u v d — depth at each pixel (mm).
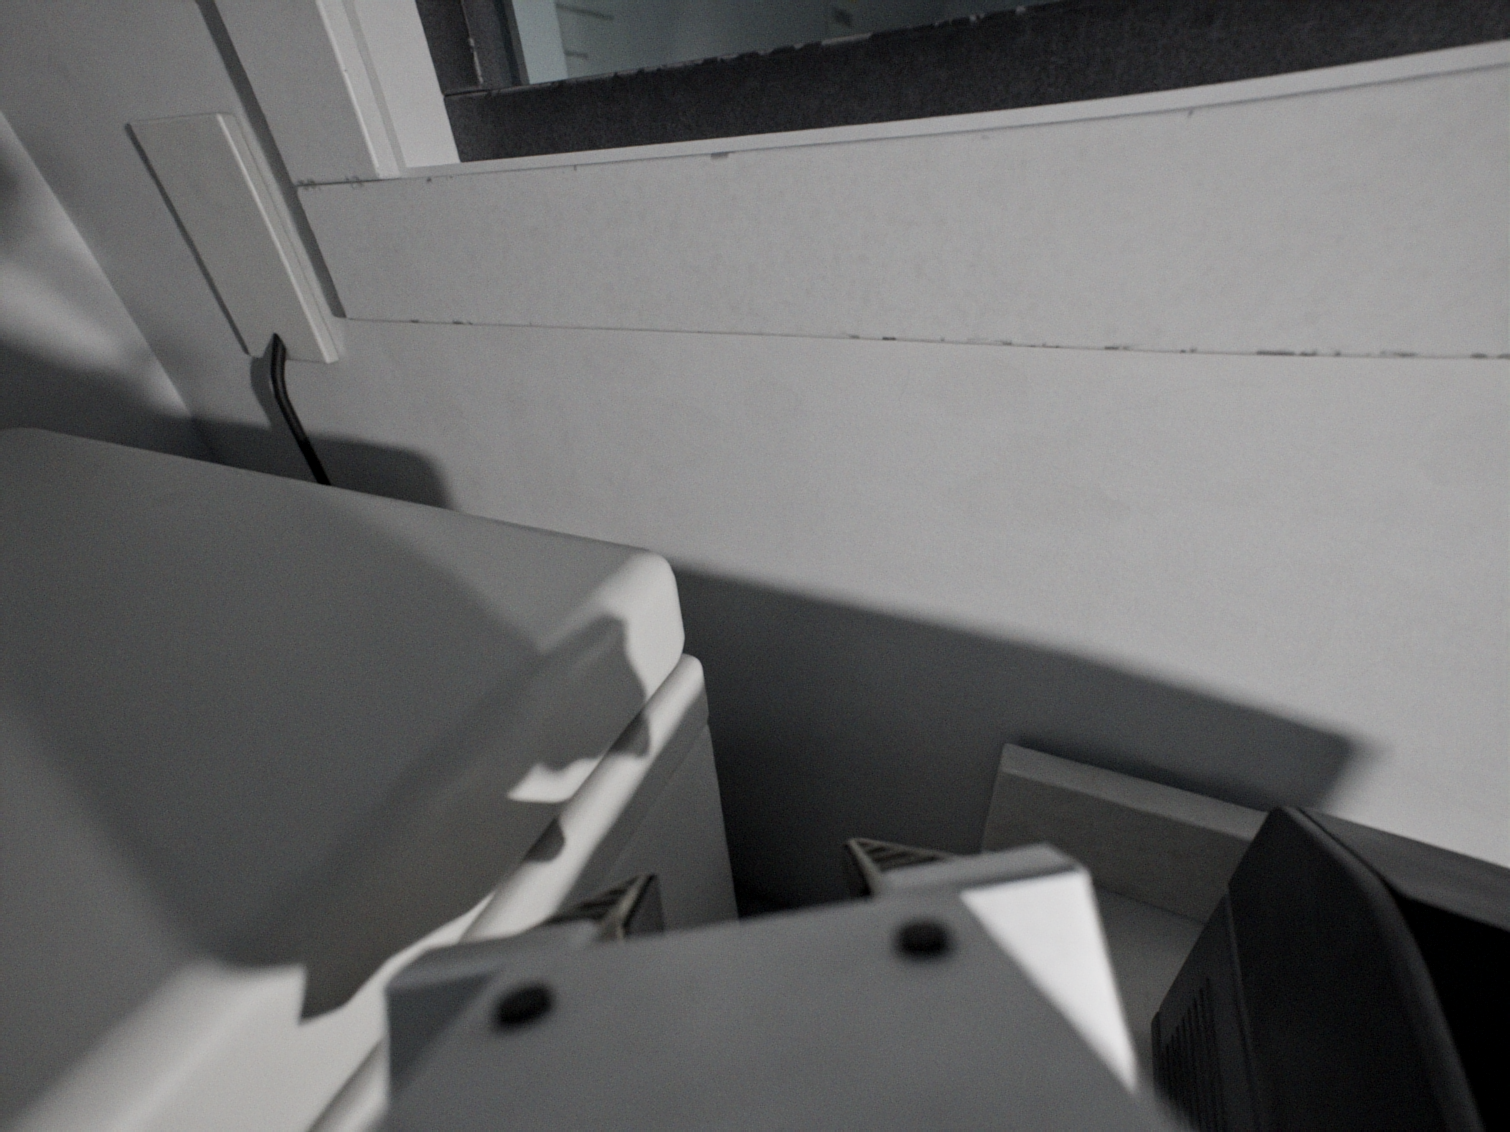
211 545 225
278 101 276
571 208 244
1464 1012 175
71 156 372
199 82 305
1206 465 209
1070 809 273
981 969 62
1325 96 151
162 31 299
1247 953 173
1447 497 189
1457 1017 176
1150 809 257
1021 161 179
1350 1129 121
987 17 199
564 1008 68
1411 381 179
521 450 342
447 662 162
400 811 127
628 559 198
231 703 154
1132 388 207
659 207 229
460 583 193
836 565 294
